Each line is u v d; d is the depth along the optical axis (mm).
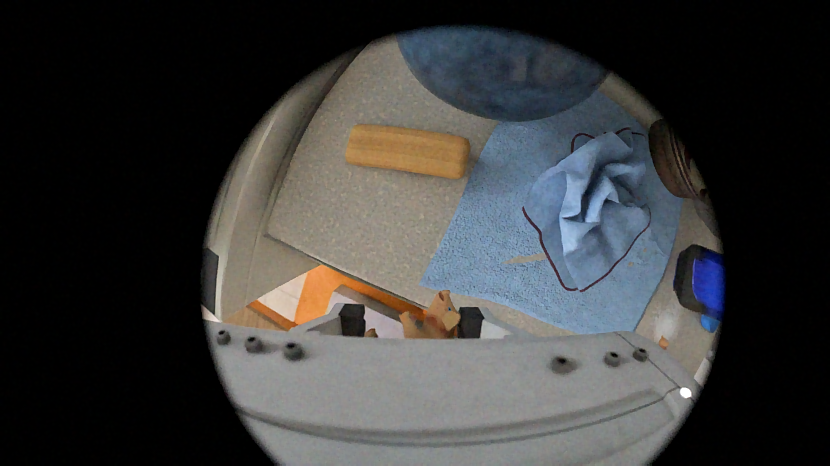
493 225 250
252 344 54
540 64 98
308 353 61
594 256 266
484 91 131
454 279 261
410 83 202
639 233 271
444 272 258
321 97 226
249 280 270
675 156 198
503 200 245
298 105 194
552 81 111
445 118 218
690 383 56
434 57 109
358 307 114
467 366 67
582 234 234
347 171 220
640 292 295
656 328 320
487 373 65
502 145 229
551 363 68
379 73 194
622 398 56
